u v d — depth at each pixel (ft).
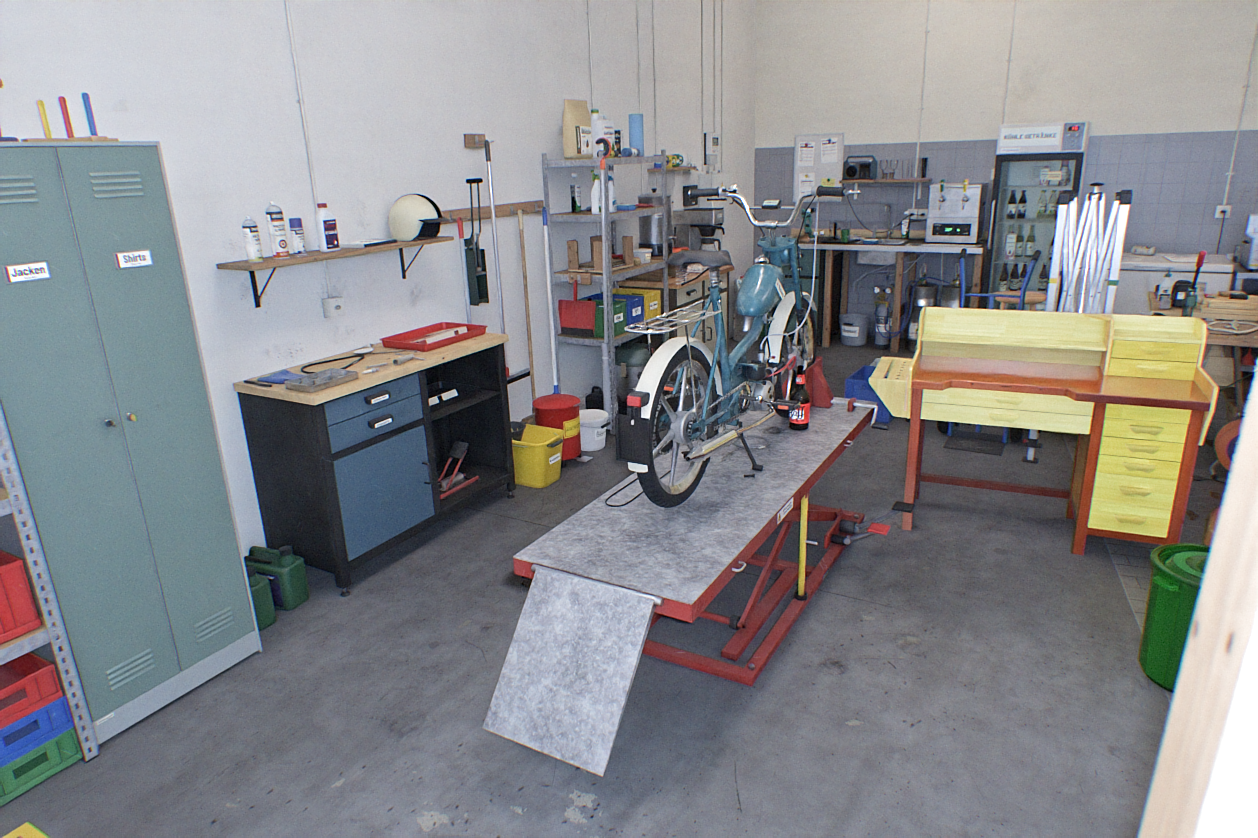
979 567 11.269
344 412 10.636
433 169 13.591
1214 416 16.981
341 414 10.597
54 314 7.439
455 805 7.427
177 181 9.905
